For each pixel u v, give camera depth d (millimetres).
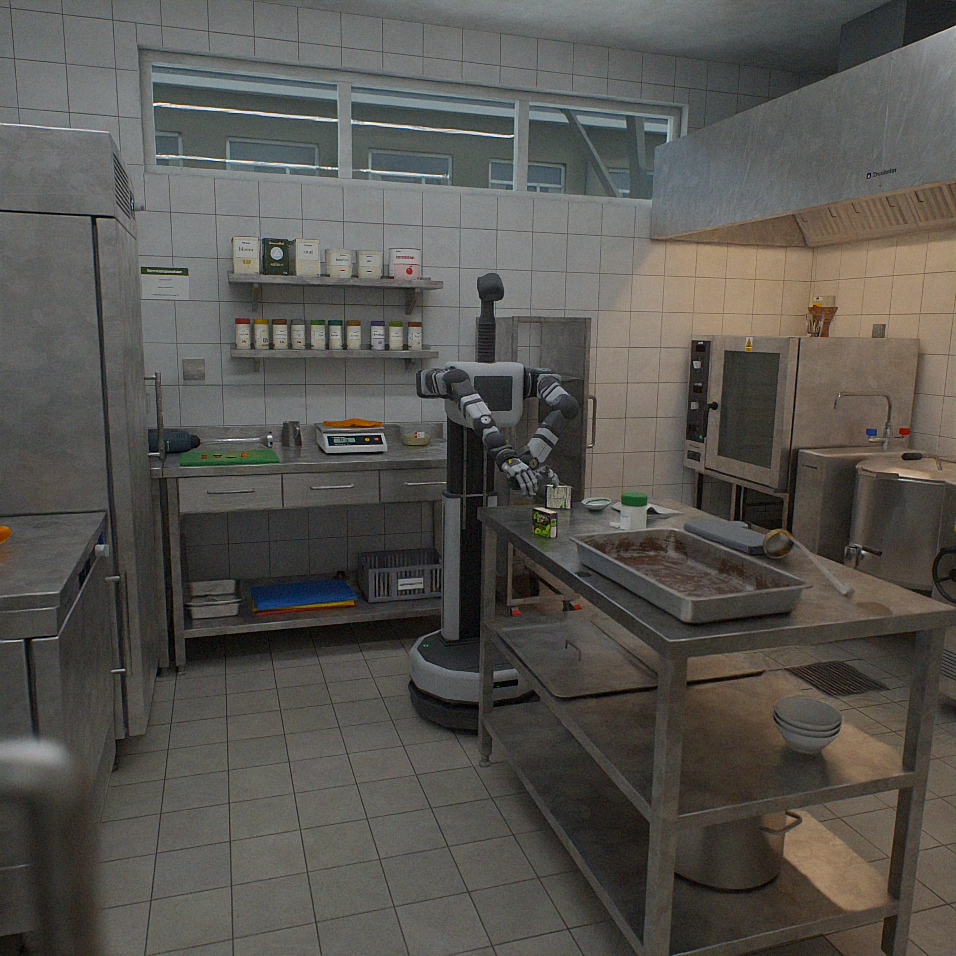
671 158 4270
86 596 2149
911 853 1842
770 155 3515
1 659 1745
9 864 1822
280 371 4045
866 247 4455
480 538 3172
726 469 4369
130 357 2665
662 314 4623
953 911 2118
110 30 3580
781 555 2113
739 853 1865
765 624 1627
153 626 3109
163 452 3179
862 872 1958
